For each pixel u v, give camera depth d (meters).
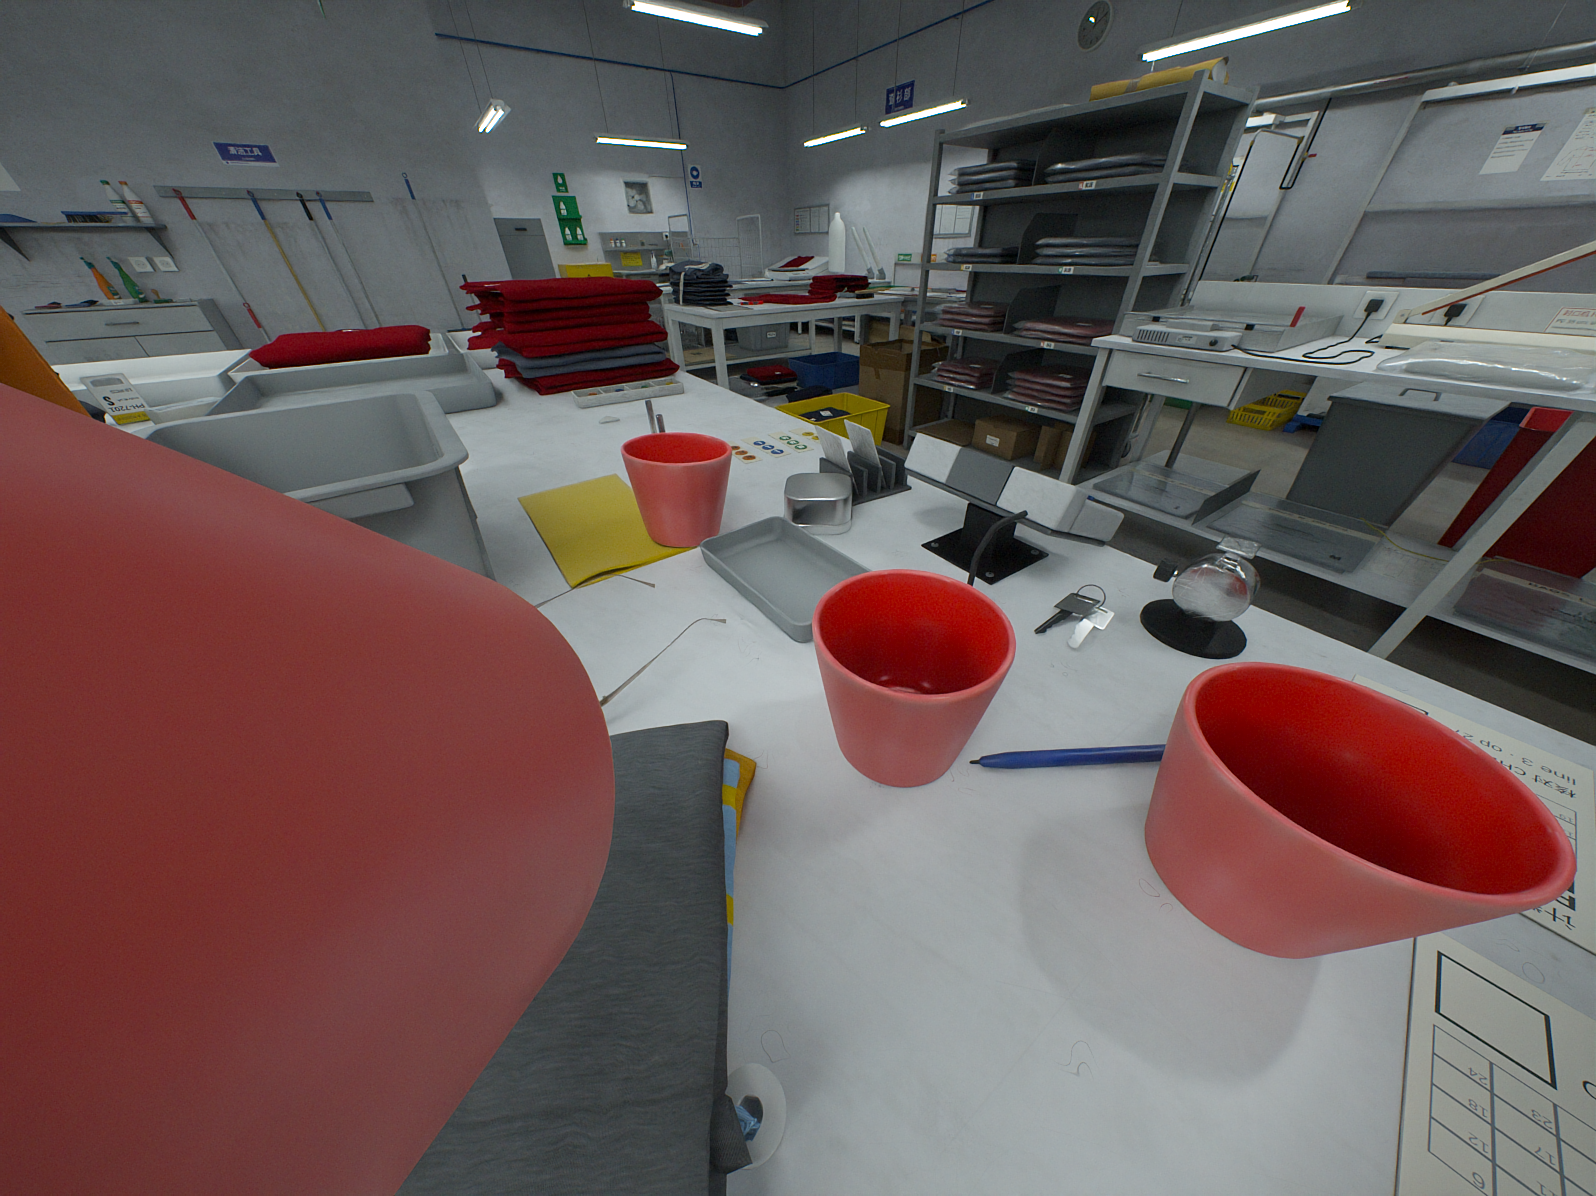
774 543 0.515
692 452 0.536
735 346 5.848
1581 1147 0.169
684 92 6.561
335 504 0.310
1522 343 1.419
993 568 0.471
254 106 3.394
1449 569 1.375
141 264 3.419
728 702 0.342
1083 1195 0.163
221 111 3.332
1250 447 3.289
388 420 0.518
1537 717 1.424
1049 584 0.453
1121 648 0.381
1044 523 0.387
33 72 2.921
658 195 6.941
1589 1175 0.164
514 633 0.065
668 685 0.356
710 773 0.247
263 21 3.261
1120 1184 0.165
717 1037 0.171
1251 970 0.212
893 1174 0.167
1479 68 2.787
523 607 0.075
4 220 2.969
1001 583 0.456
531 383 1.143
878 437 3.263
